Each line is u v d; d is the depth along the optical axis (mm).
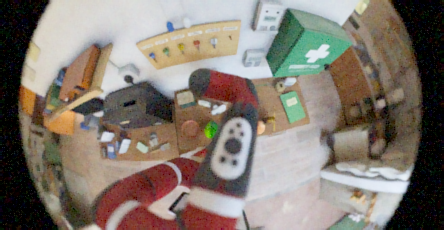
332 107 1690
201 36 401
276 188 1423
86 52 223
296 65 477
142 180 208
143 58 450
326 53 375
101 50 285
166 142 904
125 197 124
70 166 1380
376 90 845
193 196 145
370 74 934
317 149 1530
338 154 1344
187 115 807
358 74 1112
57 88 198
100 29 217
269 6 269
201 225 107
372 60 933
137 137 913
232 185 147
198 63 590
